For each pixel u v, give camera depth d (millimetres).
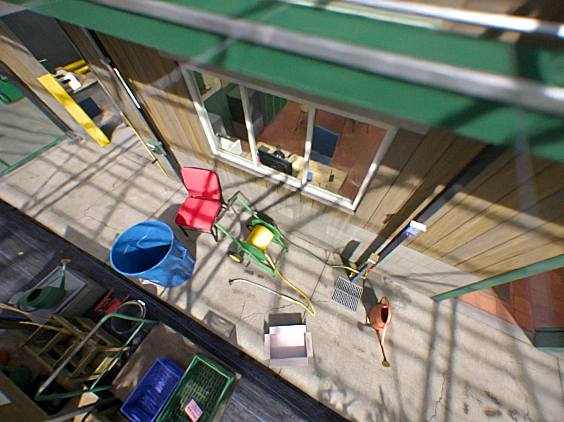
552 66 585
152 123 2622
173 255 2329
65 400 2007
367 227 2224
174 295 2736
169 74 1849
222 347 2444
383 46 677
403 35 670
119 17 954
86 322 2406
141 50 1788
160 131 2682
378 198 1832
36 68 3059
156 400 2013
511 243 1568
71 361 2183
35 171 3809
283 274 2900
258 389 2252
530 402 2242
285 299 2730
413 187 1582
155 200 3519
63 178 3735
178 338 2281
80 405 2008
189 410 1969
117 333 2505
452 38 667
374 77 674
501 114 604
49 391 2023
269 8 779
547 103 535
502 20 648
